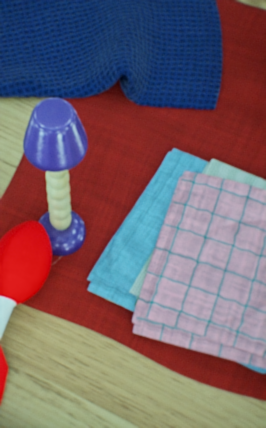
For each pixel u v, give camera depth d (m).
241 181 0.755
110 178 0.784
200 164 0.770
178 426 0.672
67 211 0.714
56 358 0.699
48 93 0.821
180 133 0.809
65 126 0.609
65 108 0.616
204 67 0.842
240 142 0.805
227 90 0.835
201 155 0.797
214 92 0.827
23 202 0.771
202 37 0.861
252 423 0.674
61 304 0.722
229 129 0.812
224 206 0.744
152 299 0.701
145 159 0.795
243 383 0.689
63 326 0.713
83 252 0.747
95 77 0.819
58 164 0.628
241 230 0.733
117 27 0.844
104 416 0.676
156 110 0.822
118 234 0.746
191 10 0.879
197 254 0.721
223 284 0.707
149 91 0.827
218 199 0.747
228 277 0.711
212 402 0.682
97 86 0.816
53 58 0.847
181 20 0.872
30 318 0.716
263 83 0.839
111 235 0.755
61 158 0.625
